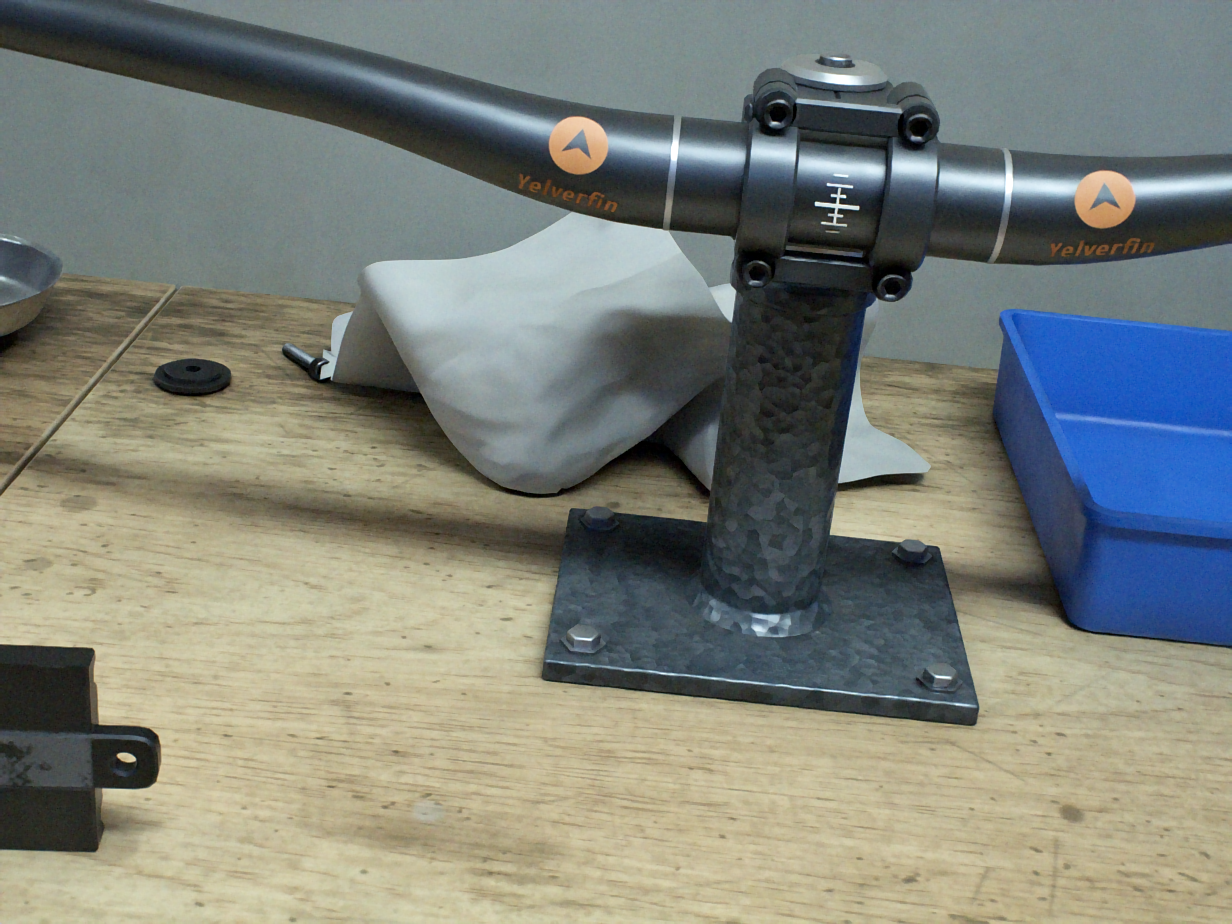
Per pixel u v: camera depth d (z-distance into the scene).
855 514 0.675
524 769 0.502
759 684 0.542
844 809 0.498
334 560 0.604
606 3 0.773
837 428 0.548
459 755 0.505
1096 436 0.763
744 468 0.551
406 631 0.566
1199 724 0.557
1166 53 0.768
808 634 0.571
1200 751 0.543
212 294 0.831
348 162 0.811
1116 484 0.718
